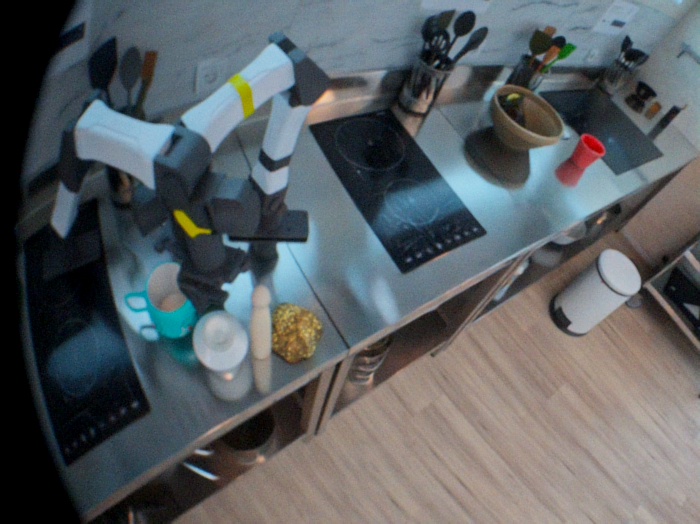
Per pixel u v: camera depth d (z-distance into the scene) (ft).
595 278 7.169
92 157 0.870
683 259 10.167
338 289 2.737
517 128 4.488
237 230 1.378
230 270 1.525
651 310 9.666
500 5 4.345
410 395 5.437
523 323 7.359
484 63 5.108
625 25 6.833
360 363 4.114
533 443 6.088
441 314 5.802
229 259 1.548
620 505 6.200
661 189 9.644
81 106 1.193
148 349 1.591
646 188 10.065
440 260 3.434
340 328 2.592
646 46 8.288
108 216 1.661
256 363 2.084
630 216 10.103
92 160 0.961
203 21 1.834
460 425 5.609
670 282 9.112
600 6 5.767
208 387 1.786
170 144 1.135
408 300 3.046
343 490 4.123
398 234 3.302
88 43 0.944
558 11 5.215
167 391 1.573
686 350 9.577
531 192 4.657
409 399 5.394
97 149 0.865
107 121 0.866
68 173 0.792
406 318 3.012
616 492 6.321
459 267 3.510
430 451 5.123
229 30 2.106
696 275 10.120
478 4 4.079
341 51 3.273
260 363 2.102
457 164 4.223
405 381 5.514
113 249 1.627
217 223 1.332
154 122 1.976
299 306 2.389
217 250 1.459
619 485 6.438
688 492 7.112
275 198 2.295
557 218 4.656
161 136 1.063
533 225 4.360
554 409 6.676
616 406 7.439
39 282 0.953
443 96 4.769
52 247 1.019
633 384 7.999
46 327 0.930
